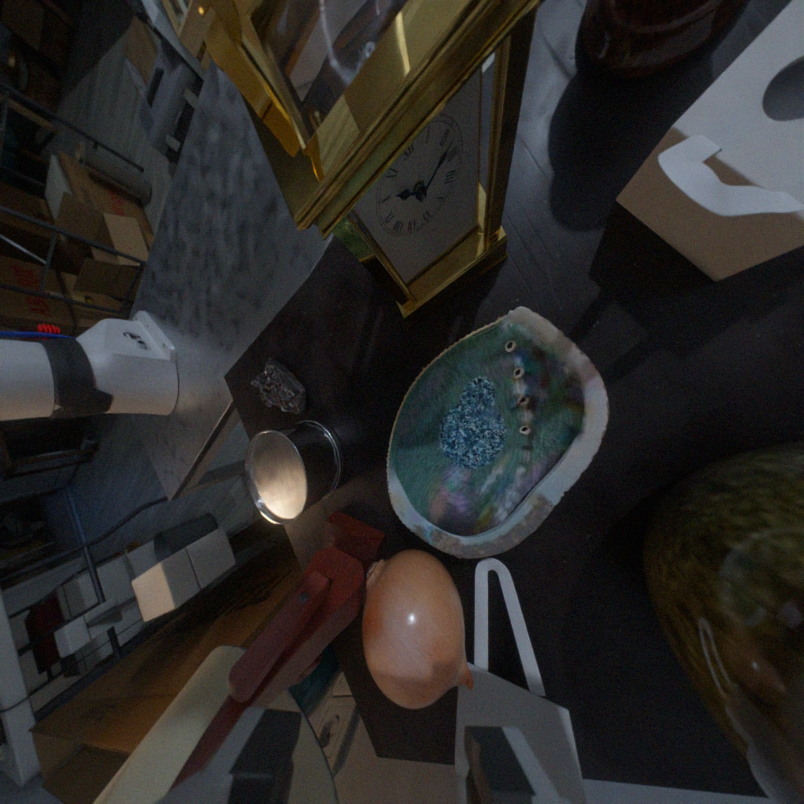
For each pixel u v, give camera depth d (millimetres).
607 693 151
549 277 144
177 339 438
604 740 154
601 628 149
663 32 106
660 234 122
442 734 204
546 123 138
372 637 135
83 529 2497
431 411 171
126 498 1968
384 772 287
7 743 723
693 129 89
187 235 397
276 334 241
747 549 76
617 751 152
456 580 186
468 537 147
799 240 85
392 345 190
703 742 134
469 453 170
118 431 1913
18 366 300
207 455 470
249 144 322
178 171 391
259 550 1298
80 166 1252
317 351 221
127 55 1332
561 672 161
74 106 1716
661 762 143
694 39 106
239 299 359
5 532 2963
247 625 498
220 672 188
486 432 162
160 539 1307
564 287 141
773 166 83
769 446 99
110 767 554
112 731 390
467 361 149
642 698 144
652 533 114
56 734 511
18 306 1074
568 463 122
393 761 292
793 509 73
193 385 430
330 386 219
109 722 429
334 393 218
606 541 144
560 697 163
